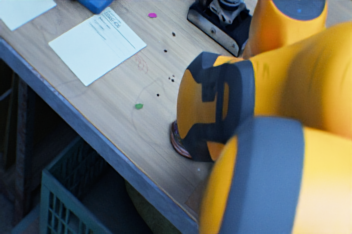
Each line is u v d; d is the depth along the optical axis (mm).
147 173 1101
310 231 385
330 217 386
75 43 1237
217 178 415
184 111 787
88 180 1875
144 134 1147
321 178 394
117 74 1215
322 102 477
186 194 1092
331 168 399
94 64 1216
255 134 408
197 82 760
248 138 409
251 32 852
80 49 1231
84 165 1811
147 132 1151
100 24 1280
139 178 1105
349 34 482
